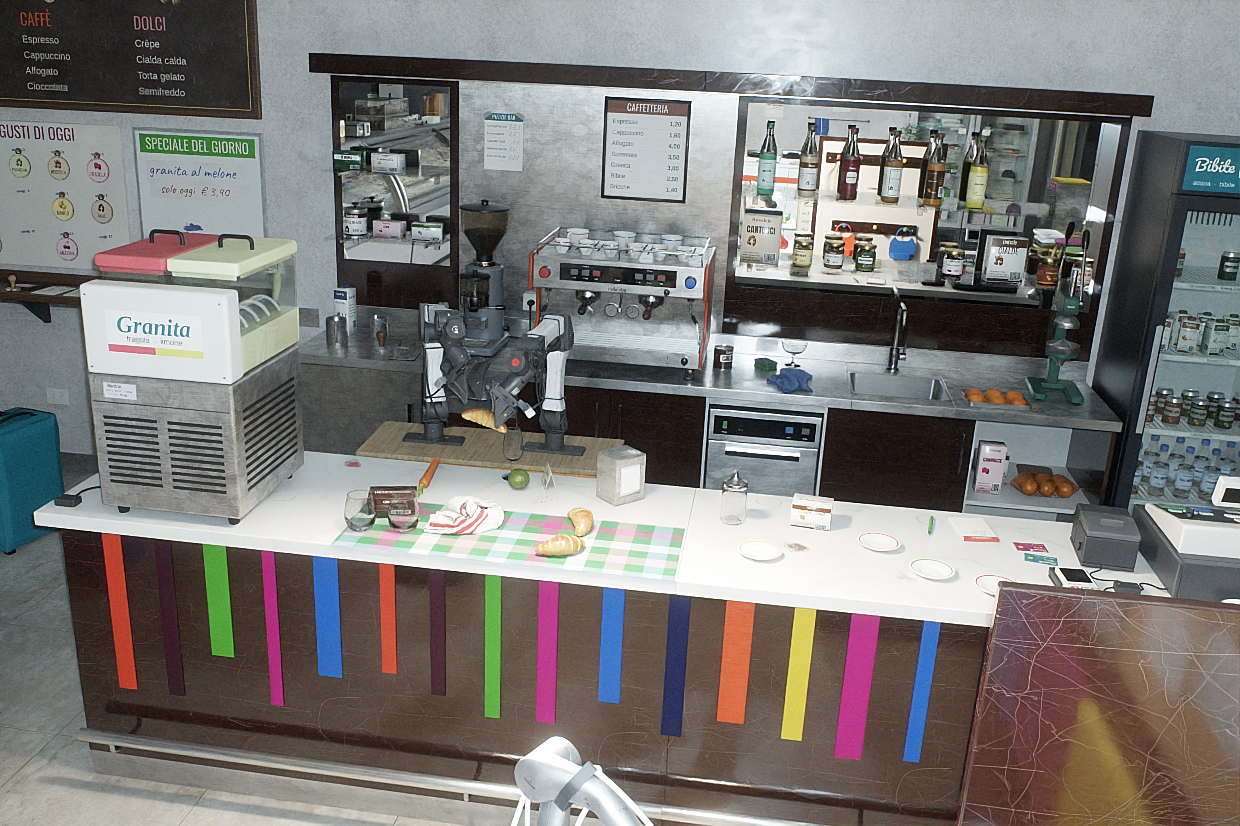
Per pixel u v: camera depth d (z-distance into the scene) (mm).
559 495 3263
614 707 3036
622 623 2946
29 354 5487
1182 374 4673
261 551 3036
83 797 3272
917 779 2973
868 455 4451
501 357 4719
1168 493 4493
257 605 3098
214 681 3200
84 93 4997
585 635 2980
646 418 4536
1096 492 4437
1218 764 1283
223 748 3178
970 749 1333
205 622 3141
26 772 3367
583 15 4624
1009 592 1254
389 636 3061
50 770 3383
